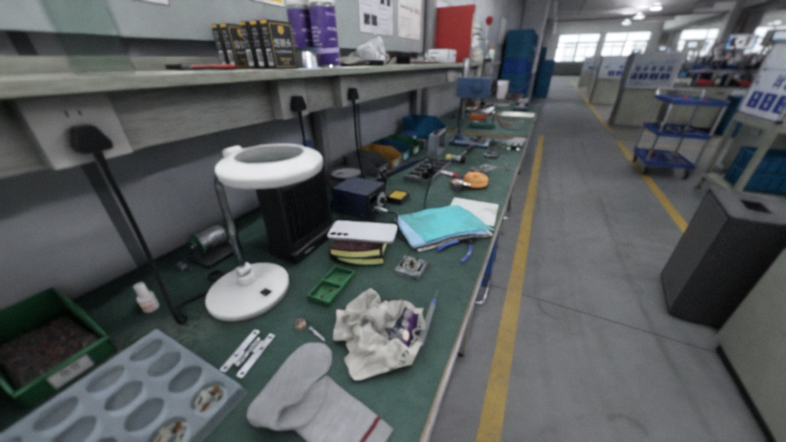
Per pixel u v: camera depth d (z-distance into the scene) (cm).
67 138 37.2
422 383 42.9
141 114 46.1
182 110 51.2
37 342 47.4
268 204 62.4
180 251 73.4
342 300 58.0
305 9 73.3
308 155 38.7
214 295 56.8
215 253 70.6
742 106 260.4
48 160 36.7
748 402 111.7
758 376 108.4
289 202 62.9
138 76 38.9
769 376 104.2
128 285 62.3
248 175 33.5
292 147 42.5
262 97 65.0
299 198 66.2
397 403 40.5
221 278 61.6
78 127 36.5
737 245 125.1
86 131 37.2
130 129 45.2
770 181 241.3
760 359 109.2
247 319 53.9
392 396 41.3
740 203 133.2
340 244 67.1
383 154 125.9
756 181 245.6
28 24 44.3
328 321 53.3
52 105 35.5
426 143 159.0
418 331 51.2
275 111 68.0
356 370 43.0
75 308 47.7
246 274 57.5
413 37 161.2
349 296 58.9
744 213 124.6
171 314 50.2
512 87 464.5
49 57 47.0
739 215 123.0
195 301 58.0
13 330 47.9
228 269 66.9
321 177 71.2
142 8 55.9
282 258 69.4
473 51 206.7
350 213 88.1
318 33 72.3
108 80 36.3
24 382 40.8
